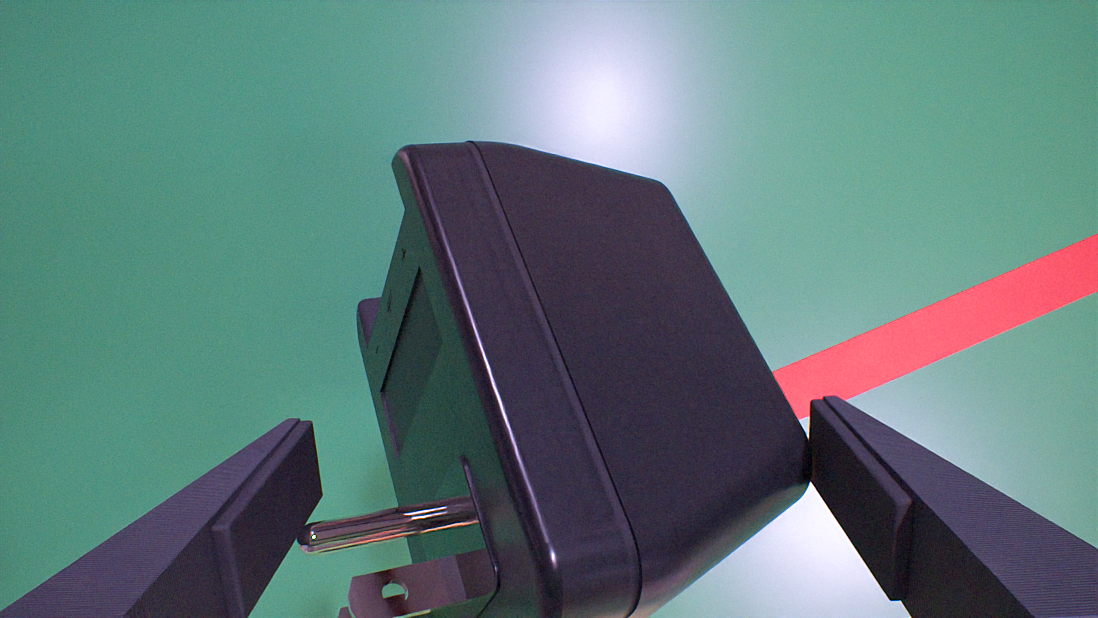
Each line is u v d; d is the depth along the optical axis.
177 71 0.353
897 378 0.273
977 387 0.269
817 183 0.304
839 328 0.282
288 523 0.107
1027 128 0.305
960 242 0.290
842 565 0.252
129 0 0.372
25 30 0.371
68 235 0.325
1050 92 0.310
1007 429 0.263
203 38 0.359
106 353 0.303
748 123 0.317
